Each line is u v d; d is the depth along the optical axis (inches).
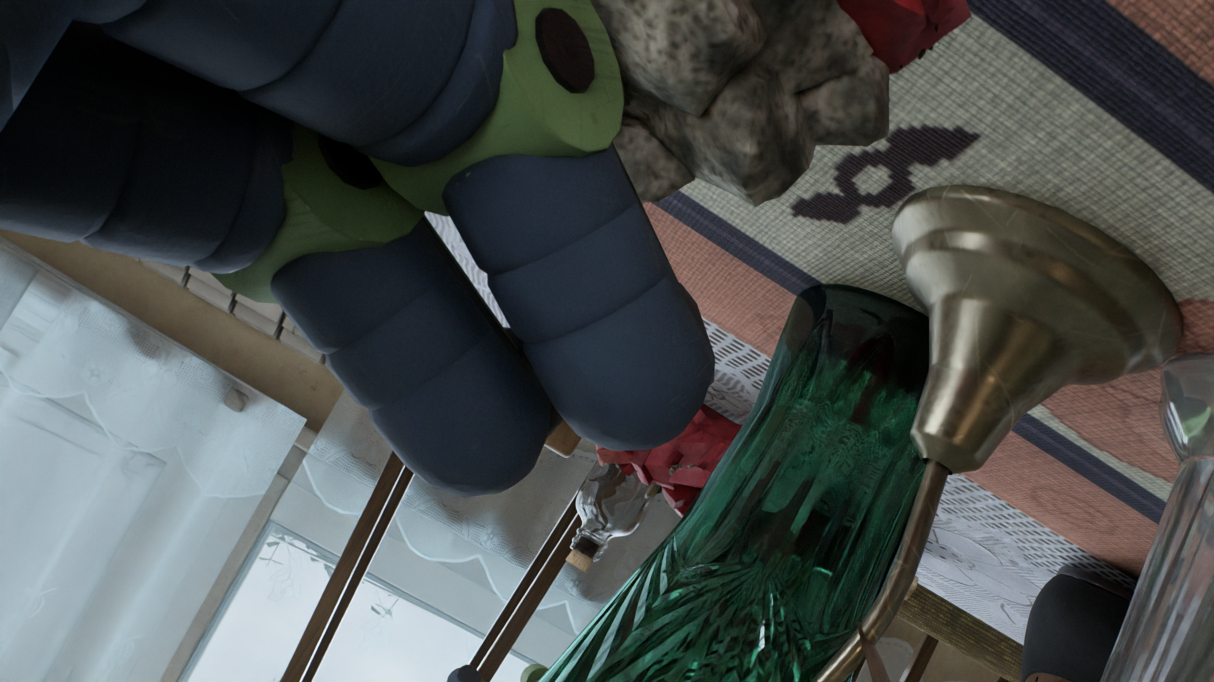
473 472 3.54
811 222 11.15
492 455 3.52
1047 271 8.79
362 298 3.23
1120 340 9.15
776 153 5.14
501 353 3.51
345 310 3.24
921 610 32.42
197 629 71.90
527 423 3.56
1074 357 9.40
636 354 3.28
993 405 9.42
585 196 3.08
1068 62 6.85
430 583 74.91
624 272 3.19
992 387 9.38
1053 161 7.98
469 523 66.13
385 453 65.31
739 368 17.97
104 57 2.57
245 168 2.87
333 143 3.07
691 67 4.75
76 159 2.56
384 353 3.31
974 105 7.82
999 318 9.22
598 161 3.10
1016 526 18.33
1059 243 8.64
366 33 2.47
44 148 2.50
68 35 2.50
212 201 2.85
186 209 2.83
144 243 2.87
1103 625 16.78
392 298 3.26
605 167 3.12
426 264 3.32
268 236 3.04
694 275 14.50
